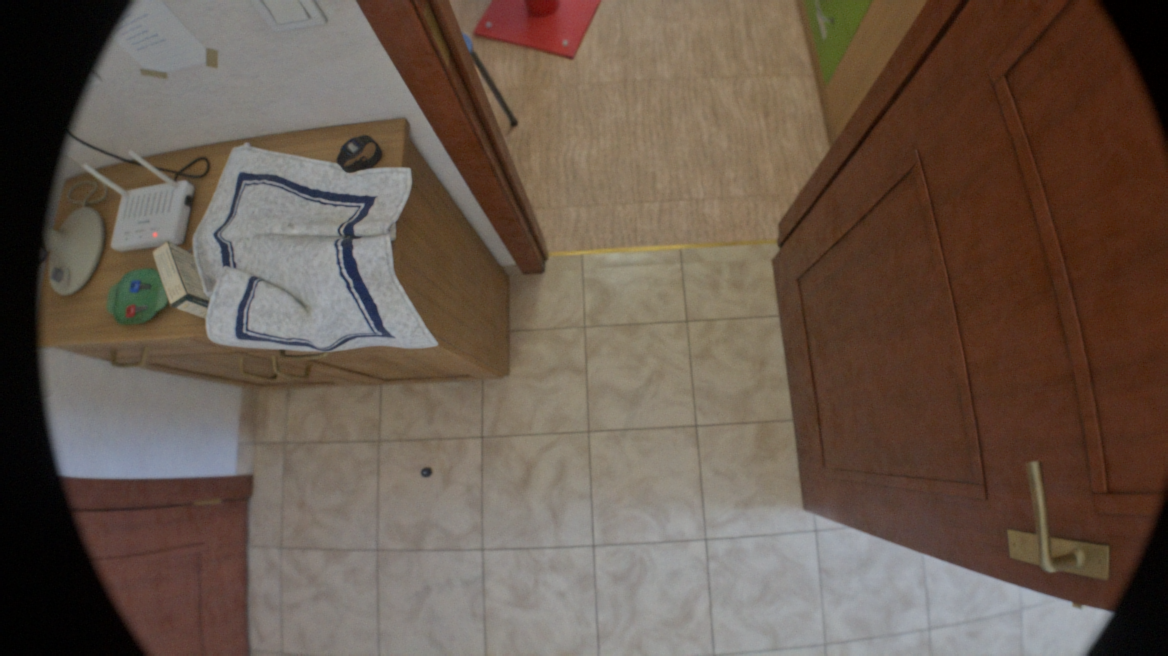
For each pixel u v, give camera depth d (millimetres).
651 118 1804
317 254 705
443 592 1439
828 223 1191
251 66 688
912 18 1167
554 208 1727
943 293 757
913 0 1150
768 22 1903
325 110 811
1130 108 398
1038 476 508
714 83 1836
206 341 845
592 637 1402
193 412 1308
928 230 786
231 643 1316
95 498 934
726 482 1499
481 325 1301
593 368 1591
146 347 865
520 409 1565
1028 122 552
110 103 691
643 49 1880
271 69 701
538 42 1885
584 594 1431
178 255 719
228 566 1370
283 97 765
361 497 1509
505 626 1413
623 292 1649
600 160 1768
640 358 1595
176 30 588
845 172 1080
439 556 1464
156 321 770
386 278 753
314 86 751
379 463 1533
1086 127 465
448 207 1089
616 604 1423
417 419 1564
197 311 731
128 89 674
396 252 792
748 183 1734
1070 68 472
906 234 859
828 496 1269
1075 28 449
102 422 998
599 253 1683
